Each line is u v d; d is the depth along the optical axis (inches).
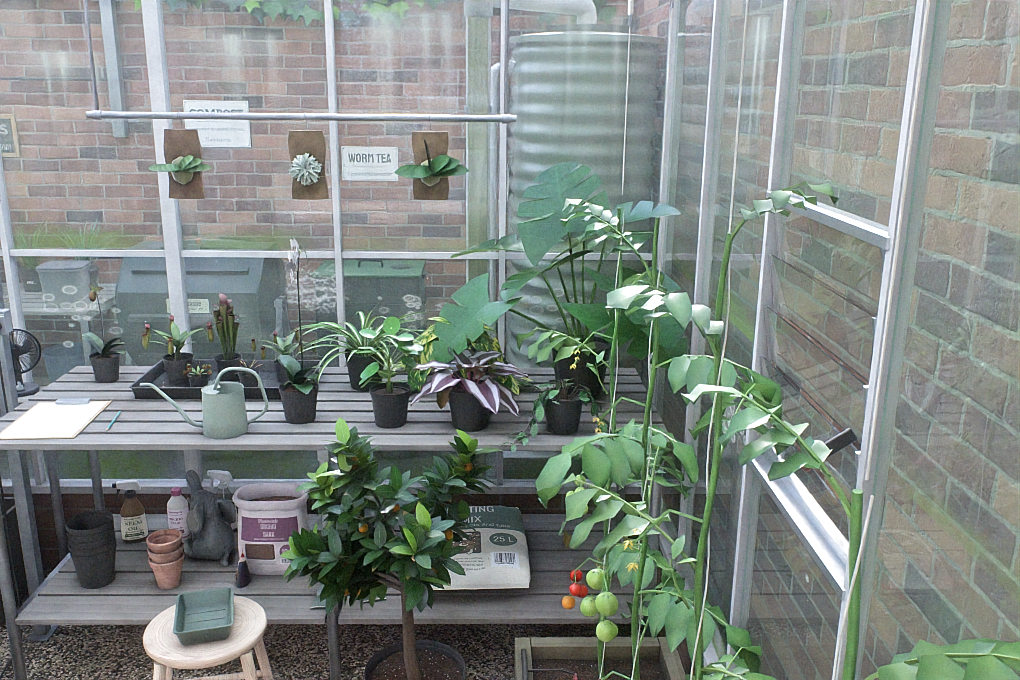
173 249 126.51
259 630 95.69
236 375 122.69
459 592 114.92
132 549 124.62
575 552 125.06
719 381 46.60
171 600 112.47
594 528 131.89
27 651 119.33
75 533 111.92
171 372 120.29
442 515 95.68
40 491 135.64
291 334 123.85
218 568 119.97
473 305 109.33
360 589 95.50
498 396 102.59
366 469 87.06
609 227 66.86
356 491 86.63
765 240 77.95
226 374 121.93
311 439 103.41
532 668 100.23
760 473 78.44
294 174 102.86
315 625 125.72
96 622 108.47
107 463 136.53
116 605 111.27
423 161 104.55
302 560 90.92
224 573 118.76
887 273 54.09
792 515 70.65
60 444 101.44
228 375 122.02
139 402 114.71
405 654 98.15
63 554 134.93
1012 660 27.07
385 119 102.87
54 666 116.33
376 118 102.79
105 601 112.10
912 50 51.02
